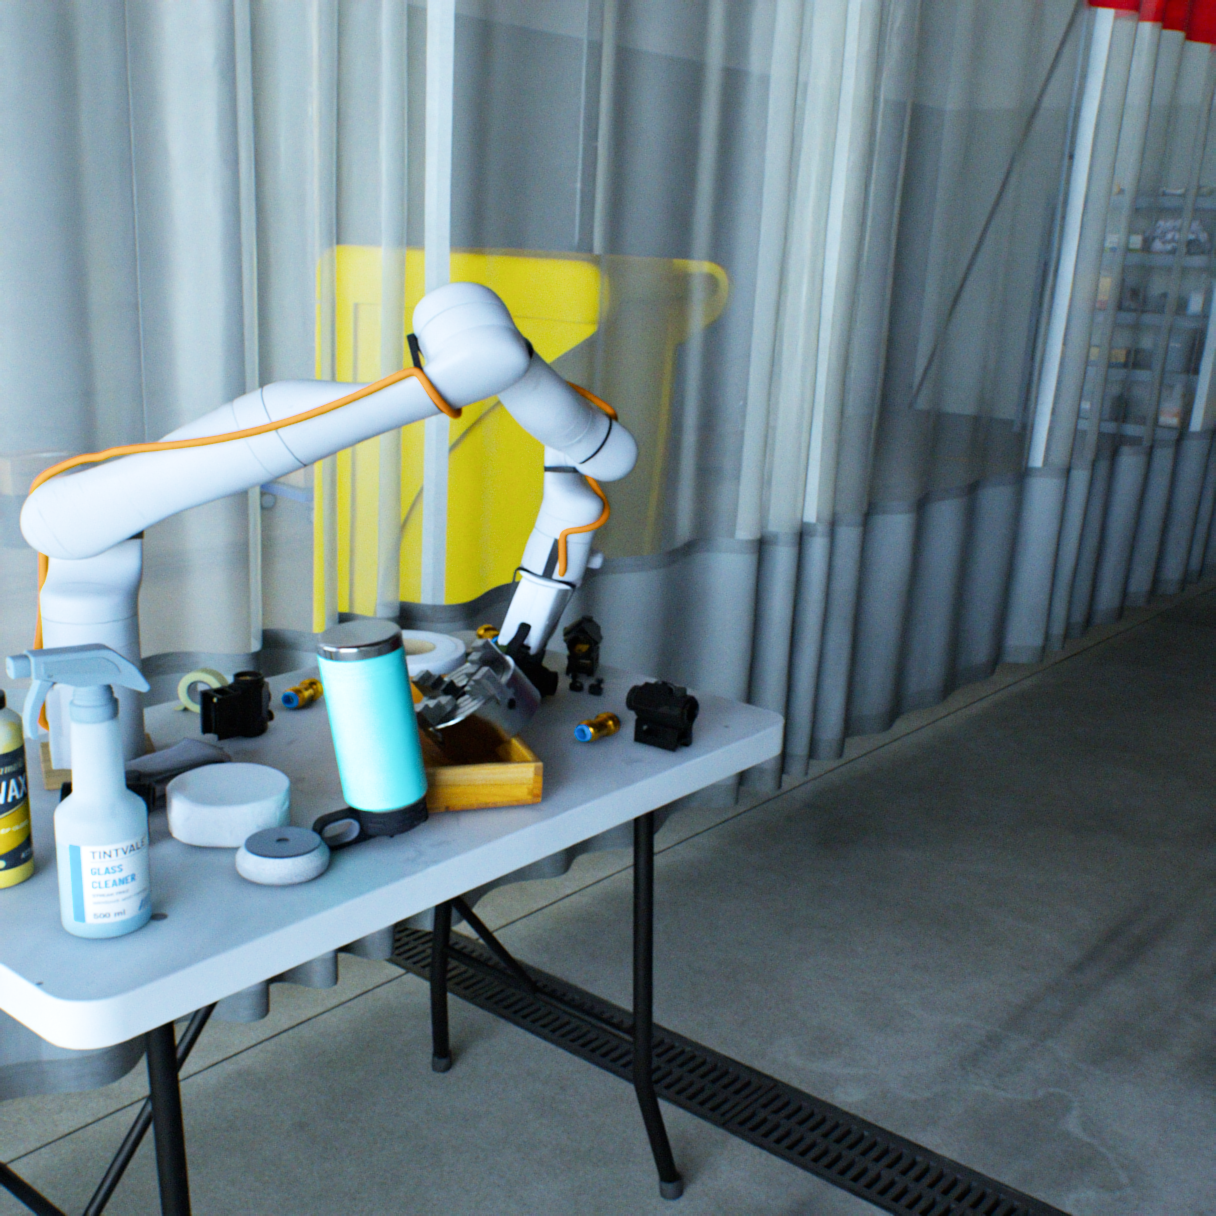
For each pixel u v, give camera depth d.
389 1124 2.010
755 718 1.711
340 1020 2.269
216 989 1.115
